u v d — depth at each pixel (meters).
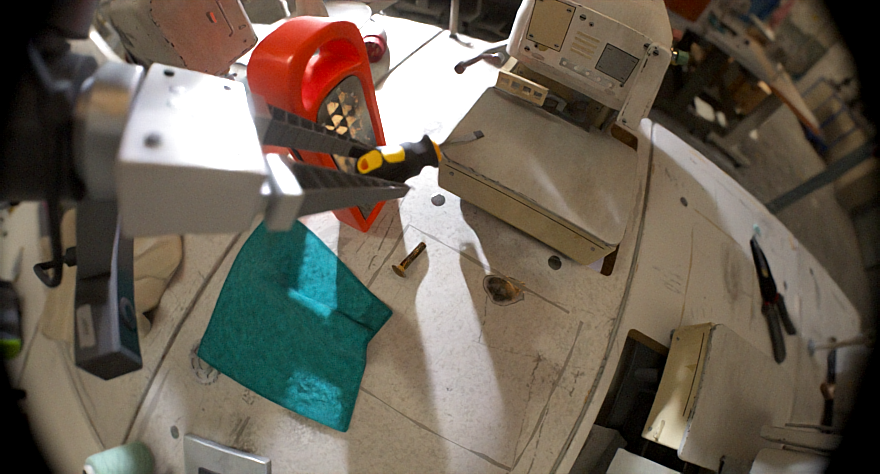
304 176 0.126
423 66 0.515
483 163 0.289
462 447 0.267
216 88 0.101
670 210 0.393
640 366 0.358
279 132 0.140
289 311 0.312
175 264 0.339
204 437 0.247
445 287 0.342
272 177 0.100
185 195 0.070
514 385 0.296
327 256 0.351
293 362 0.297
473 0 2.214
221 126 0.087
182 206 0.072
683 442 0.173
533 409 0.284
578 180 0.284
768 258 0.358
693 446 0.168
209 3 0.158
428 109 0.462
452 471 0.255
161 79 0.077
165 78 0.079
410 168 0.190
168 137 0.064
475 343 0.316
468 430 0.275
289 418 0.272
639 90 0.200
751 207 0.407
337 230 0.370
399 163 0.185
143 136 0.057
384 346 0.313
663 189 0.410
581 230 0.265
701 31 0.921
